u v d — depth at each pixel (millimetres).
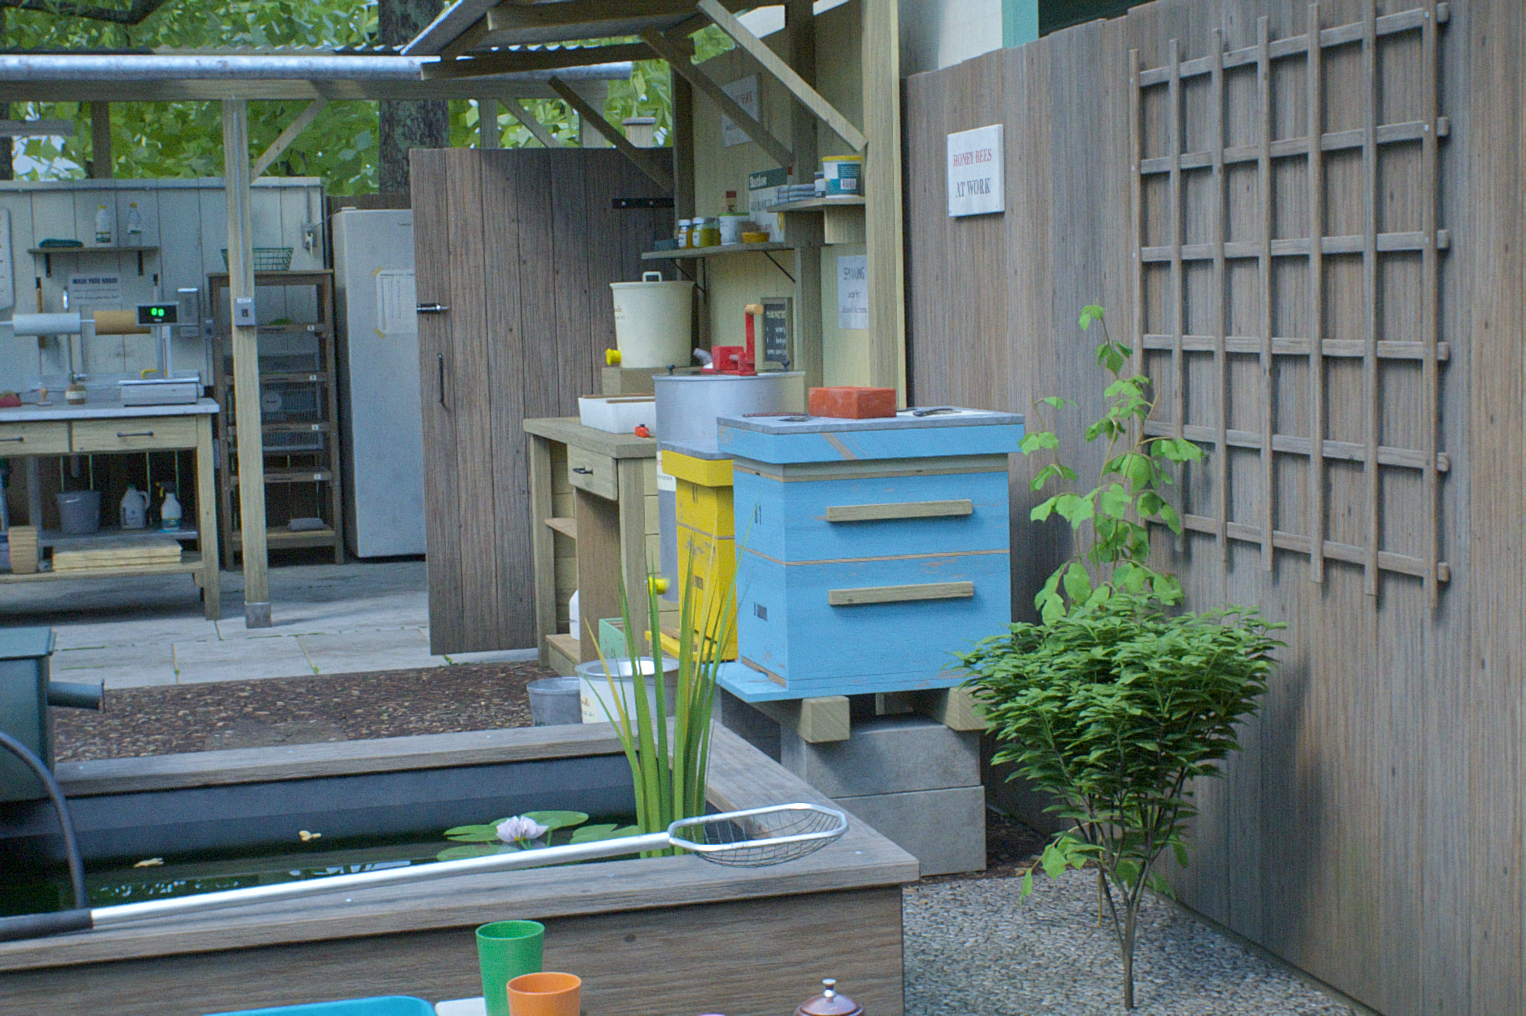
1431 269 3673
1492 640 3611
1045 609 4558
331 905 3145
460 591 8240
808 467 4942
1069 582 4582
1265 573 4322
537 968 2539
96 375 11673
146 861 3826
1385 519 3900
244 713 7387
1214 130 4368
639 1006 3234
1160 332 4707
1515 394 3518
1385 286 3862
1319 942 4194
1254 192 4287
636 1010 3234
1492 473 3588
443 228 8120
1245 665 4010
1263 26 4163
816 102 6044
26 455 9375
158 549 9658
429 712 7346
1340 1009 4126
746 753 4098
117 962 3048
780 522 4962
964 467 5035
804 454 4908
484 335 8193
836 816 3334
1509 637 3566
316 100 9253
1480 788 3665
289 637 9067
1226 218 4400
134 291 11703
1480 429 3614
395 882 3143
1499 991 3642
